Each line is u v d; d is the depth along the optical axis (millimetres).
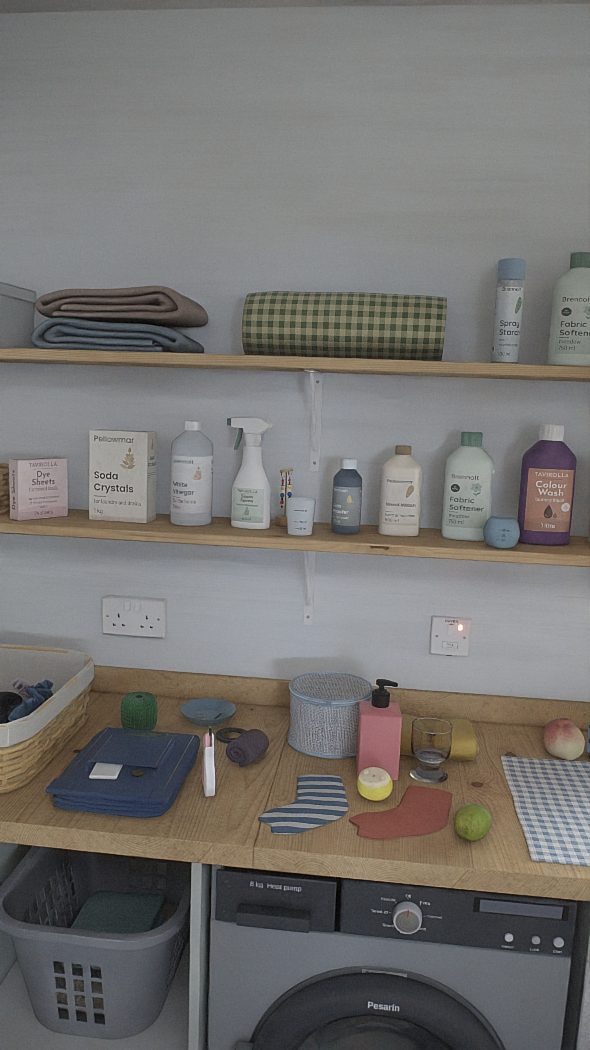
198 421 1718
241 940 1385
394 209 1716
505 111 1662
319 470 1817
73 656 1804
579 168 1661
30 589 1940
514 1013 1347
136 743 1544
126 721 1696
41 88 1763
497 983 1342
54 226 1805
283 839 1322
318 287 1758
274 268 1763
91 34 1734
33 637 1958
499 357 1609
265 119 1719
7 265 1830
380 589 1841
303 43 1687
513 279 1581
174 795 1421
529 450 1630
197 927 1352
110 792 1373
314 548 1600
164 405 1836
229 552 1869
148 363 1587
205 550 1875
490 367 1510
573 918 1306
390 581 1836
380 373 1689
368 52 1675
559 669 1821
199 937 1355
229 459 1837
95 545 1904
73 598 1931
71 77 1752
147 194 1771
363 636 1862
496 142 1673
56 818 1360
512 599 1810
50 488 1750
